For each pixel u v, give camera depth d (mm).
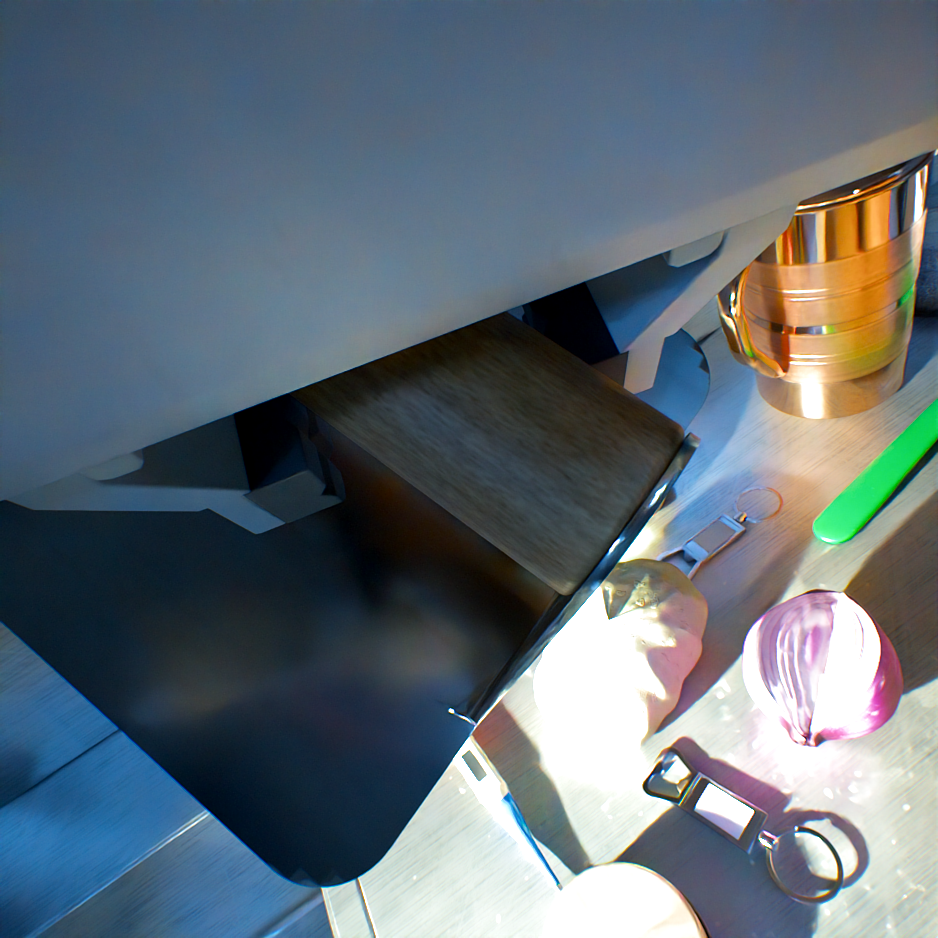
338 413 83
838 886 291
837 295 409
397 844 382
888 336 434
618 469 72
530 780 380
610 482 72
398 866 373
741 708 365
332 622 139
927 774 313
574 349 87
